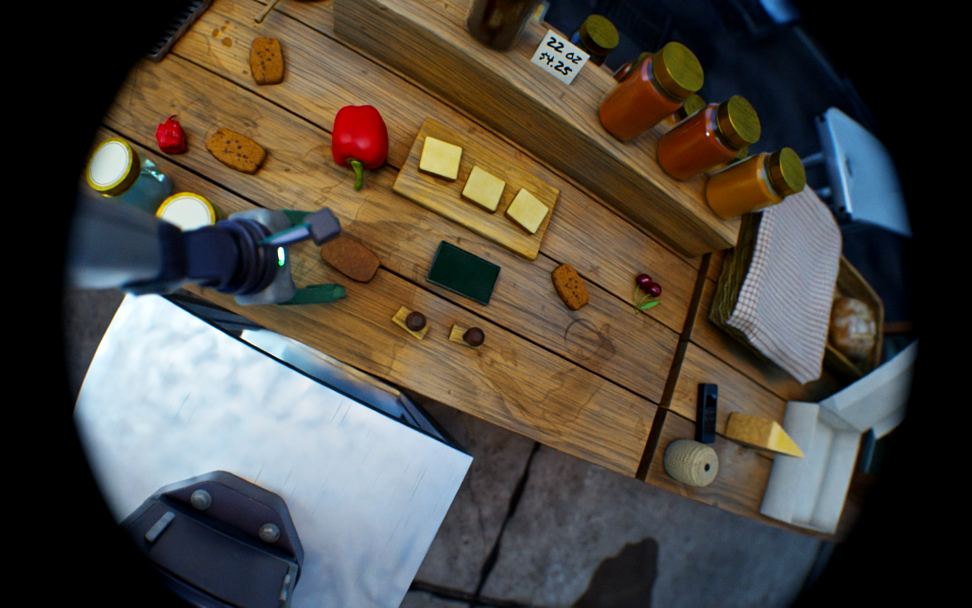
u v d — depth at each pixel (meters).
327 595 0.490
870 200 0.975
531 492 1.481
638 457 0.640
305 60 0.504
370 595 0.510
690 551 1.745
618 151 0.541
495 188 0.553
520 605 1.429
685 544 1.736
